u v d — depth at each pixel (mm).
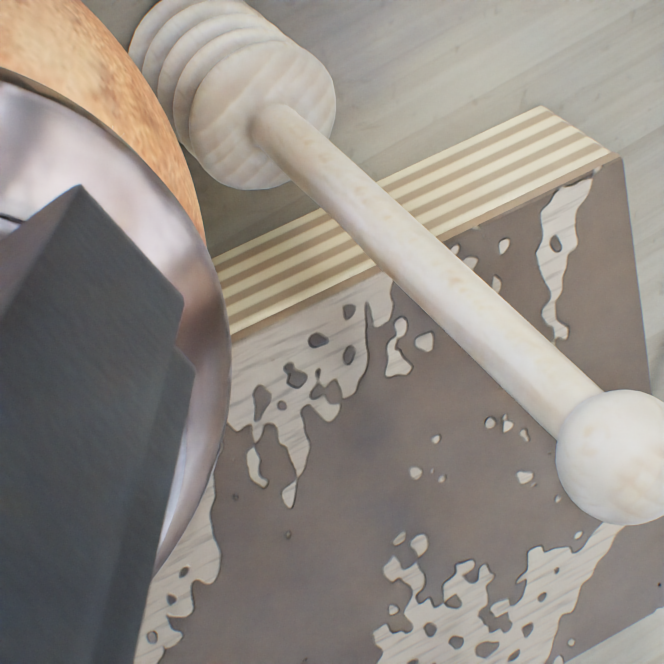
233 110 203
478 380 251
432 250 173
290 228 246
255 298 234
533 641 289
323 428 241
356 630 266
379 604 266
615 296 256
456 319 165
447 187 246
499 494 266
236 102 203
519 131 254
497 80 253
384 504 255
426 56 245
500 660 287
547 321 252
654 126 273
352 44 238
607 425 143
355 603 263
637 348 264
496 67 252
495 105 256
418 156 254
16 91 138
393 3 238
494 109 256
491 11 247
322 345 234
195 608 247
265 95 204
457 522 265
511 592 279
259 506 243
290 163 195
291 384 234
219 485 238
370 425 245
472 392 252
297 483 244
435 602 272
